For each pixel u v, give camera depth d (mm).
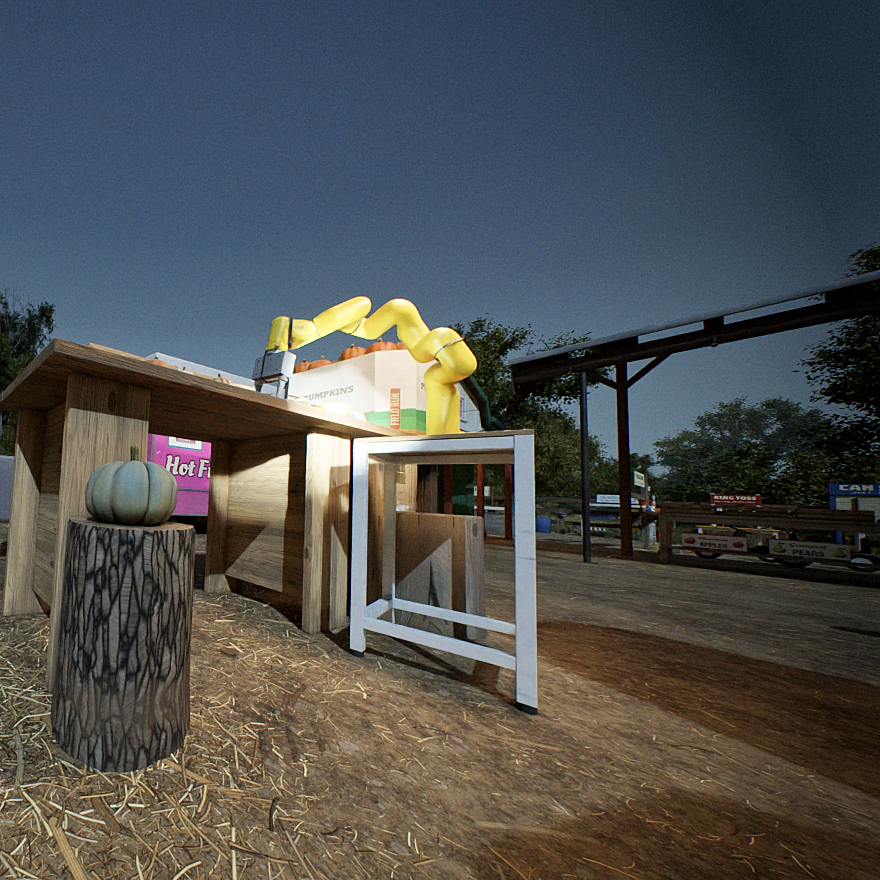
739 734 957
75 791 649
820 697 1202
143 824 592
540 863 568
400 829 612
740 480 11323
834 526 4222
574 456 14870
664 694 1155
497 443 1086
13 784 655
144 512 800
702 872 569
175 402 1290
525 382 5162
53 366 983
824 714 1091
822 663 1519
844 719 1069
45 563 1413
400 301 1353
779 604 2686
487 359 23908
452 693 1079
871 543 8310
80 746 726
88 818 597
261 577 1850
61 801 626
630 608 2277
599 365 4555
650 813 679
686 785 757
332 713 939
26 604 1519
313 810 639
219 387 1146
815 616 2370
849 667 1488
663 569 4330
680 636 1768
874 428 12163
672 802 709
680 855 596
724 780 779
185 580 809
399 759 782
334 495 1600
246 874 524
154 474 823
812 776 810
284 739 825
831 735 979
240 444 2049
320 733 847
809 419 39270
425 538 1657
